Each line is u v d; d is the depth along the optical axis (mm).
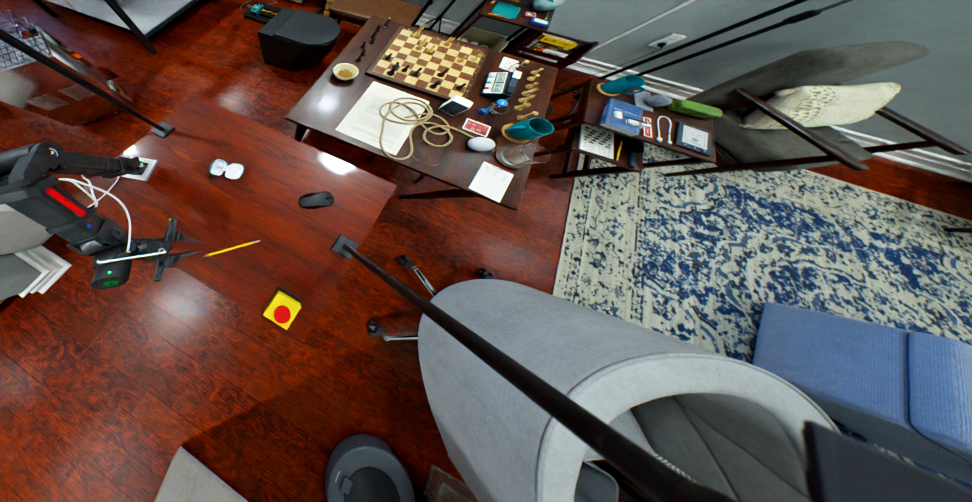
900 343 926
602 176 1534
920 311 1216
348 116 914
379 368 1121
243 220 732
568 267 1303
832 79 1121
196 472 945
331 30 1557
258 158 824
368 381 1101
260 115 1748
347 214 741
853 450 81
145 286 1268
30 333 1179
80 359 1135
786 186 1505
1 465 985
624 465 117
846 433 1023
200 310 1221
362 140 868
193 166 811
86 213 467
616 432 128
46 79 1224
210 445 1011
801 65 1104
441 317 258
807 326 1080
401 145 859
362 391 1086
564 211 1443
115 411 1057
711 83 1661
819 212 1435
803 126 1124
